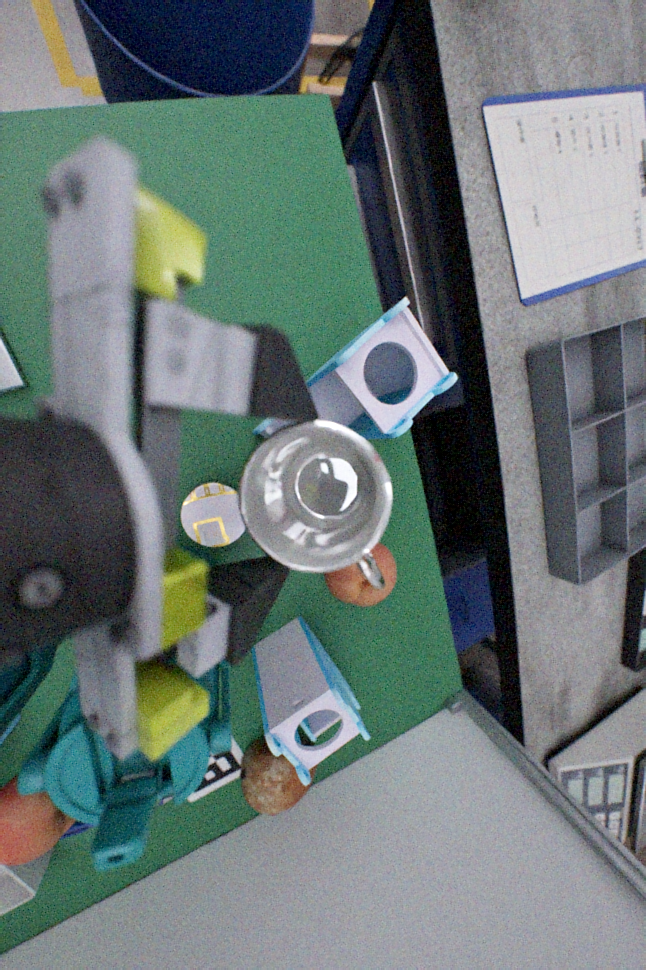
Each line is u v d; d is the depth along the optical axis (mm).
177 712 98
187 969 297
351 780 432
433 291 460
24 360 253
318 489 197
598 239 393
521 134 332
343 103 473
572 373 420
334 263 317
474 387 411
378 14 361
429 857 331
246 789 362
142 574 67
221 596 113
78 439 63
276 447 137
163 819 375
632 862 270
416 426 1148
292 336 318
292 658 317
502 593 495
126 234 58
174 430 80
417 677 461
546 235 366
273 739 248
